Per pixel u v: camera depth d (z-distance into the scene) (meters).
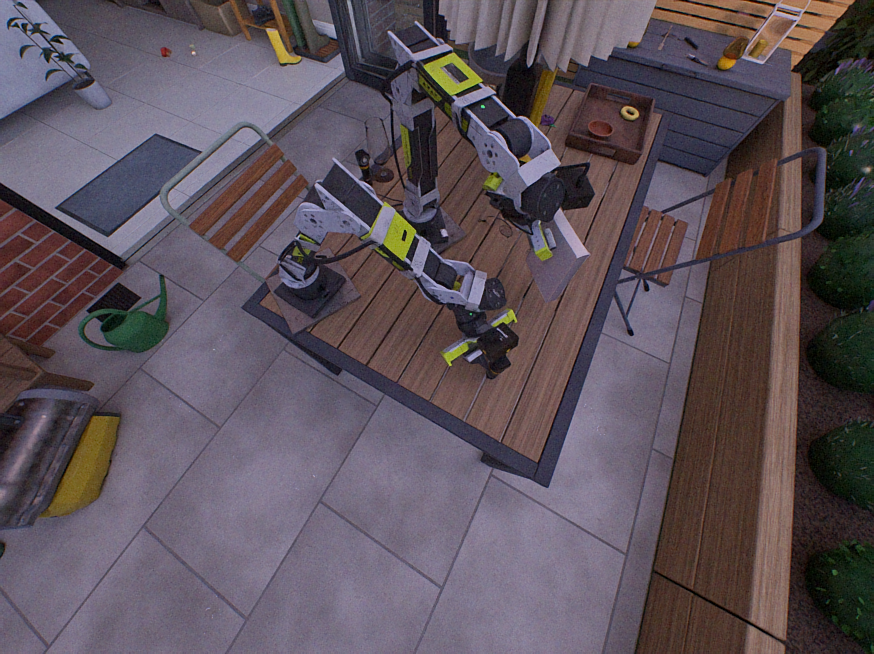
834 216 1.285
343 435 1.353
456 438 1.342
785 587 0.795
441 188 0.993
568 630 1.058
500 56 1.193
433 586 1.118
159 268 1.764
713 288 1.594
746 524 0.890
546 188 0.419
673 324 1.567
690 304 1.617
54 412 1.133
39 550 1.173
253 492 1.259
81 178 2.117
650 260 1.199
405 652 1.039
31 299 1.448
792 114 1.699
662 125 1.126
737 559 0.867
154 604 1.100
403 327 0.778
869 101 1.465
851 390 1.019
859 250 1.084
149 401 1.427
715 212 1.046
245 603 1.101
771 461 0.930
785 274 1.228
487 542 1.175
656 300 1.630
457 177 1.014
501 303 0.562
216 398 1.431
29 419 1.087
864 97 1.481
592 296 0.811
